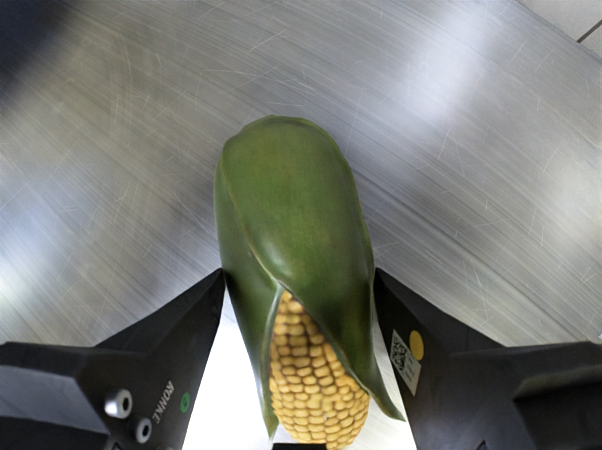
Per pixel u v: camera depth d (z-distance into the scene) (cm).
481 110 17.2
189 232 16.6
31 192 17.2
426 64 17.6
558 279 15.8
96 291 16.3
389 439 14.9
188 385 9.1
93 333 16.0
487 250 16.1
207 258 16.4
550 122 17.0
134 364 6.4
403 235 16.3
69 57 18.5
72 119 17.8
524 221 16.3
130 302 16.2
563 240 16.0
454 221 16.3
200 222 16.6
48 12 19.3
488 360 5.6
